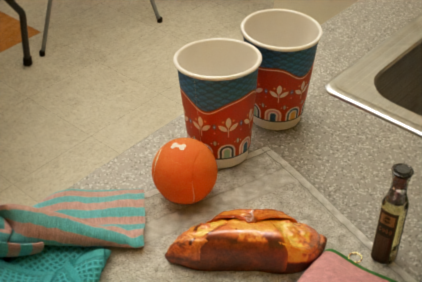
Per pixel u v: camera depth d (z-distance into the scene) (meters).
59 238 0.726
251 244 0.706
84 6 3.062
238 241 0.706
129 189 0.813
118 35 2.886
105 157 2.318
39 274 0.706
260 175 0.837
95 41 2.848
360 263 0.736
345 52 1.052
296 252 0.708
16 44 2.822
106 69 2.699
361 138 0.901
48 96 2.561
